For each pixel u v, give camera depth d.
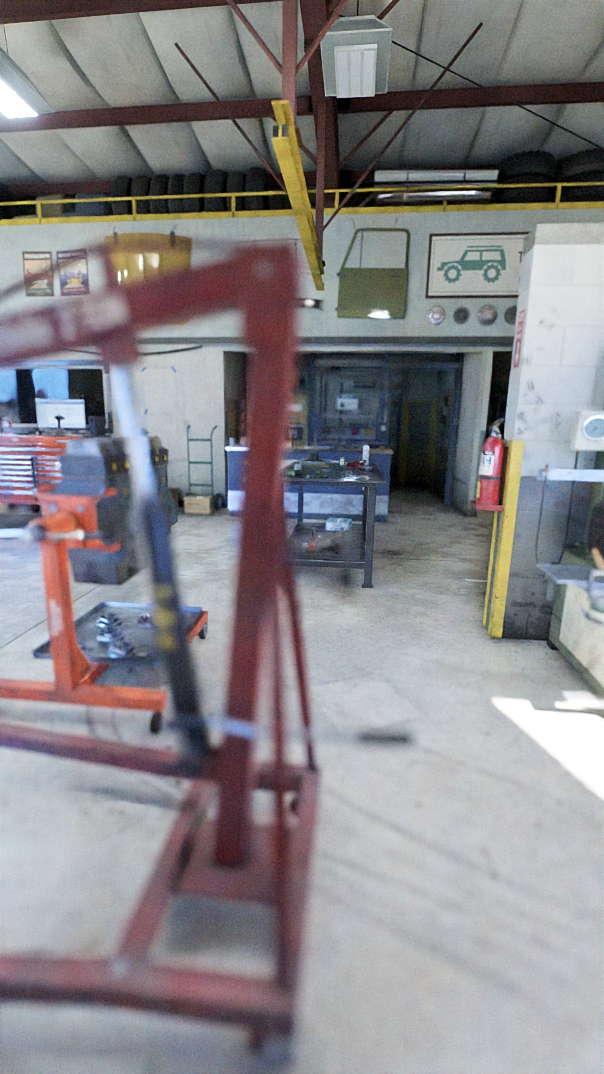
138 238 6.673
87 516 2.061
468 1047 1.044
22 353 1.040
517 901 1.373
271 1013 0.951
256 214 6.661
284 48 2.818
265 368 0.990
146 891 1.186
